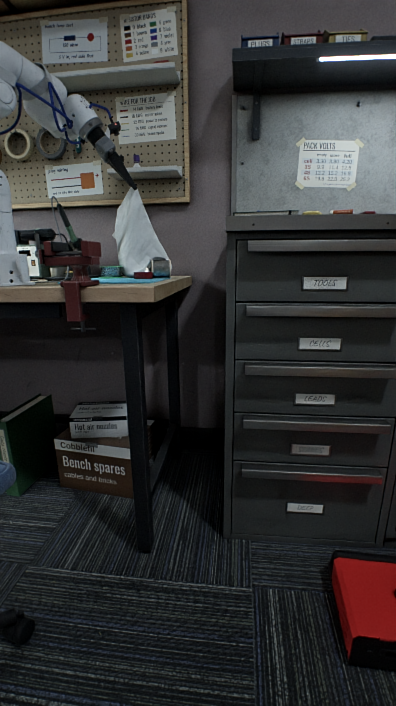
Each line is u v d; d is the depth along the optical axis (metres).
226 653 0.703
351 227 0.732
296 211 0.758
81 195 1.268
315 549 0.966
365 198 1.177
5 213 0.807
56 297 0.755
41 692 0.632
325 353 0.833
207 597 0.829
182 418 1.488
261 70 0.993
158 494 1.211
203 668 0.675
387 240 0.721
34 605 0.806
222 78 1.138
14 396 1.557
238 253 0.795
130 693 0.633
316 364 0.832
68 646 0.716
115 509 1.137
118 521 1.083
